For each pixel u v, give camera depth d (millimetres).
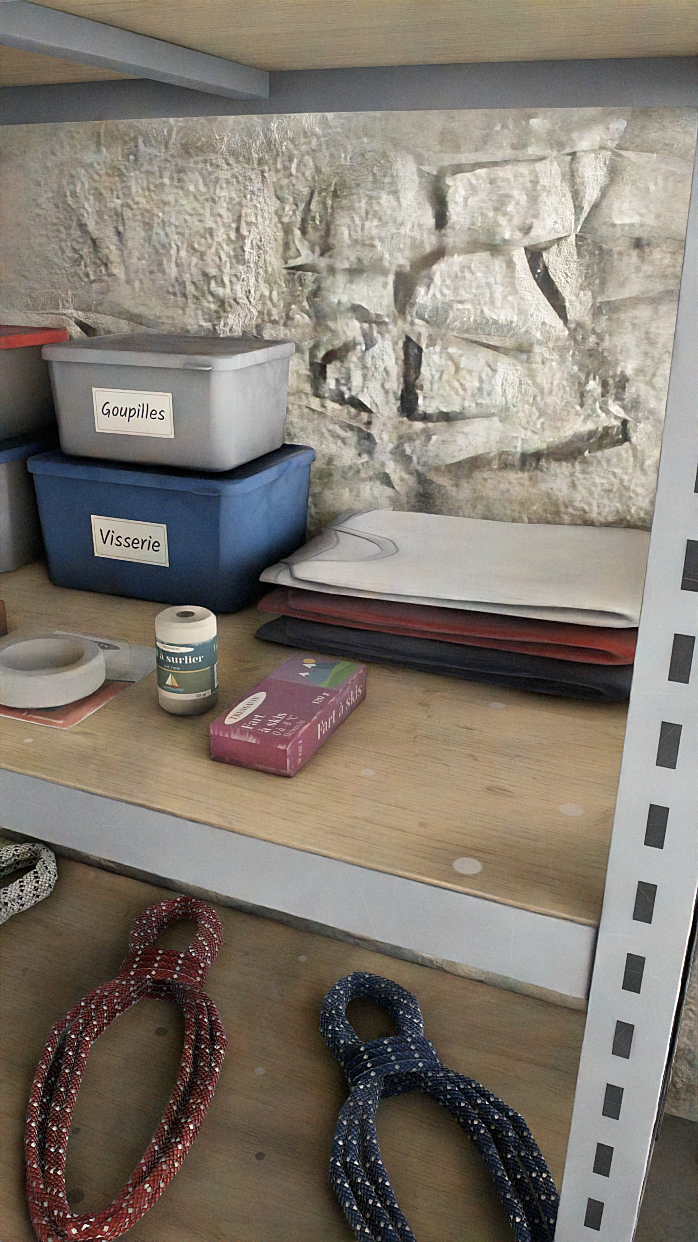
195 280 937
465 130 801
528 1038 972
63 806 574
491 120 791
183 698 643
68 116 929
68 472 821
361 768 591
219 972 1053
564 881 490
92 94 913
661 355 795
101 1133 857
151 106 894
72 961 1062
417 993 1029
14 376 898
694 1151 968
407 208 839
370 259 865
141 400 792
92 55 645
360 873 503
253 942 1099
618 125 756
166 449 801
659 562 394
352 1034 936
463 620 698
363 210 854
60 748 606
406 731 636
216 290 932
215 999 1015
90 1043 921
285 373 864
